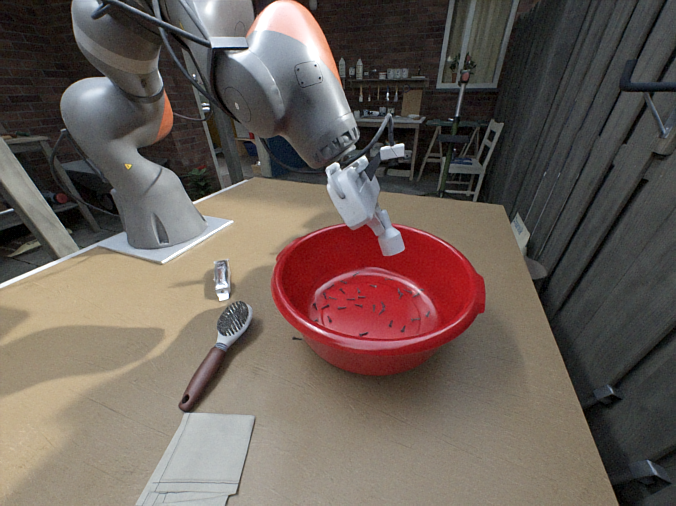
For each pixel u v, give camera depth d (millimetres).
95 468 340
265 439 366
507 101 2779
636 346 703
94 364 469
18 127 2210
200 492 316
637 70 892
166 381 441
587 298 935
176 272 706
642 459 630
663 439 591
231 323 480
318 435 370
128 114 645
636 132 845
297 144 371
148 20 267
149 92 615
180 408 390
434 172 4125
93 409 403
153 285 660
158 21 269
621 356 745
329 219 989
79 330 537
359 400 411
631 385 735
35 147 1972
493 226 929
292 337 510
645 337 681
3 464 344
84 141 629
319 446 359
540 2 2216
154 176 738
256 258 762
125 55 515
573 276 1042
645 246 734
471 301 403
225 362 471
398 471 335
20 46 2146
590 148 1109
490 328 533
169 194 778
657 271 681
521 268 711
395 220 977
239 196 1212
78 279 683
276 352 488
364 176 440
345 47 3637
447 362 468
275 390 426
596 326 865
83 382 440
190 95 2498
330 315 562
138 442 364
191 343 507
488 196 2859
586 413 886
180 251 781
